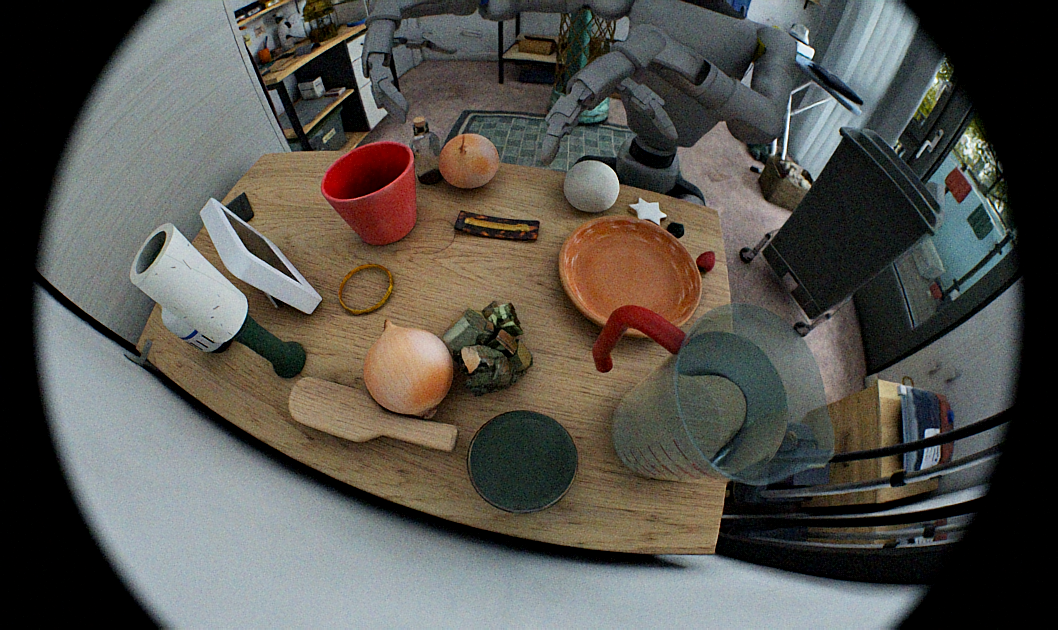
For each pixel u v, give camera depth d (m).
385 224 0.352
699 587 0.176
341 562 0.121
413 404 0.253
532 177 0.457
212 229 0.238
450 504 0.263
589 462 0.286
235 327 0.209
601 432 0.299
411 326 0.344
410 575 0.138
